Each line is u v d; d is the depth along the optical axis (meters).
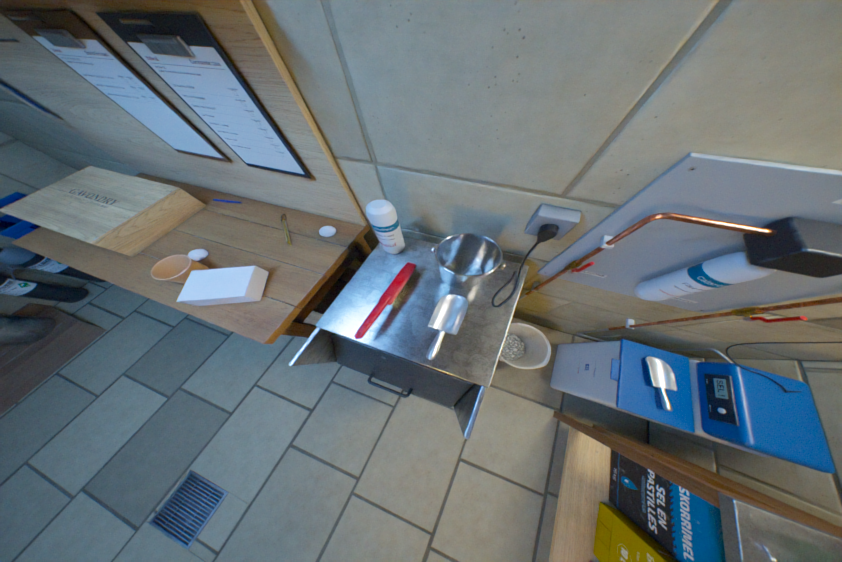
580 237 0.541
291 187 0.728
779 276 0.444
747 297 0.531
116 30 0.385
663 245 0.464
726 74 0.235
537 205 0.489
